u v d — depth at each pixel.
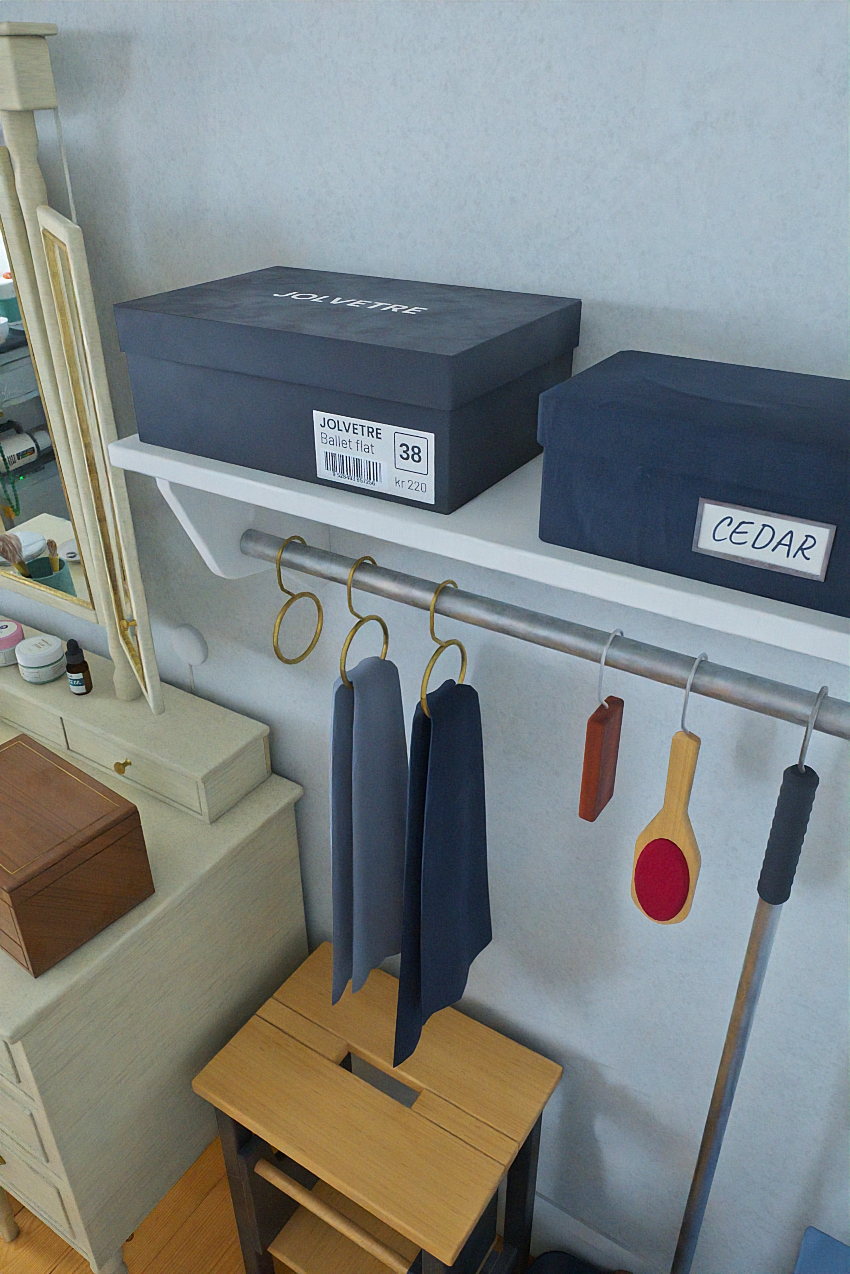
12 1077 1.057
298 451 0.737
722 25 0.660
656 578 0.601
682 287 0.750
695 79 0.683
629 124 0.720
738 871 0.966
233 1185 1.300
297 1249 1.353
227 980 1.281
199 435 0.788
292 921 1.382
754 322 0.732
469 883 1.045
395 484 0.700
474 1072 1.197
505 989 1.260
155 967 1.142
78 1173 1.126
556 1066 1.204
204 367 0.752
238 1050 1.227
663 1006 1.110
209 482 0.777
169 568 1.267
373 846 1.020
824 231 0.680
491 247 0.824
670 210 0.731
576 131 0.744
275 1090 1.179
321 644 1.166
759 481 0.544
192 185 0.972
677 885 0.832
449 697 0.901
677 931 1.047
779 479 0.537
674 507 0.584
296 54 0.846
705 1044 1.099
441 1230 1.035
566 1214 1.400
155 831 1.200
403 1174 1.087
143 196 1.014
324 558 0.903
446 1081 1.187
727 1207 1.202
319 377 0.690
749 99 0.670
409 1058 1.215
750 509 0.556
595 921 1.111
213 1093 1.176
